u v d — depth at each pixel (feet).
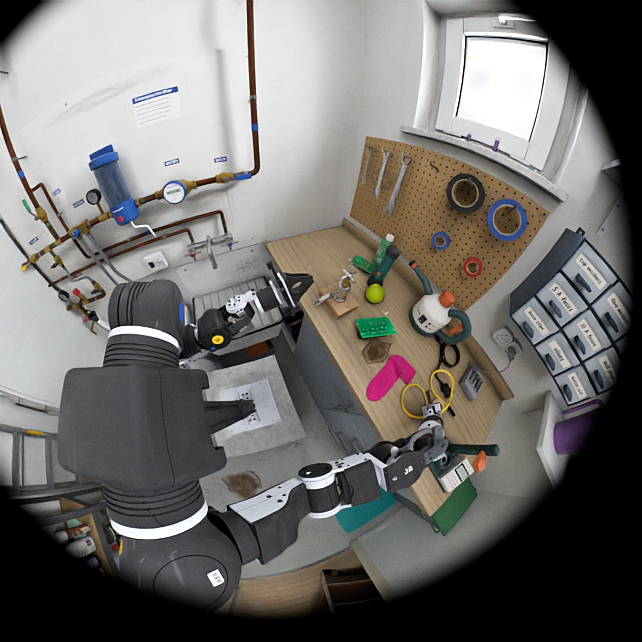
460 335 0.934
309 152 1.922
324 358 1.661
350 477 0.331
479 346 0.918
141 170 1.229
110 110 0.641
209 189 1.744
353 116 1.669
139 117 0.859
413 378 1.039
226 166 1.639
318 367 1.950
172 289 0.632
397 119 1.230
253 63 0.793
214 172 1.631
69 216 0.983
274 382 2.189
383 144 1.556
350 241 2.649
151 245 1.846
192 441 0.290
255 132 1.323
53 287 1.242
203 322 1.165
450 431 0.533
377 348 1.333
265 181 2.014
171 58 0.573
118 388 0.215
